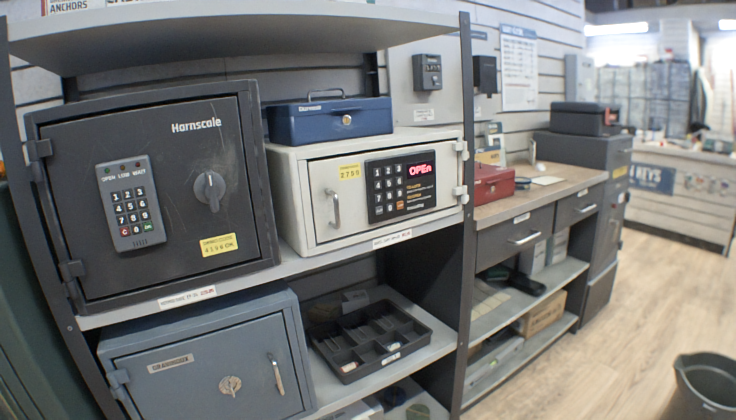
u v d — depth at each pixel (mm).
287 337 694
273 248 626
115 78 780
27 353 369
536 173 1383
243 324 627
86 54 536
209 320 596
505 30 1462
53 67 555
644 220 2627
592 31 5129
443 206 823
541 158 1671
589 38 5588
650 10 3872
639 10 4018
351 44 924
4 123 357
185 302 565
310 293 1239
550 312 1494
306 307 1243
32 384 375
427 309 1196
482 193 1015
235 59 936
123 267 494
